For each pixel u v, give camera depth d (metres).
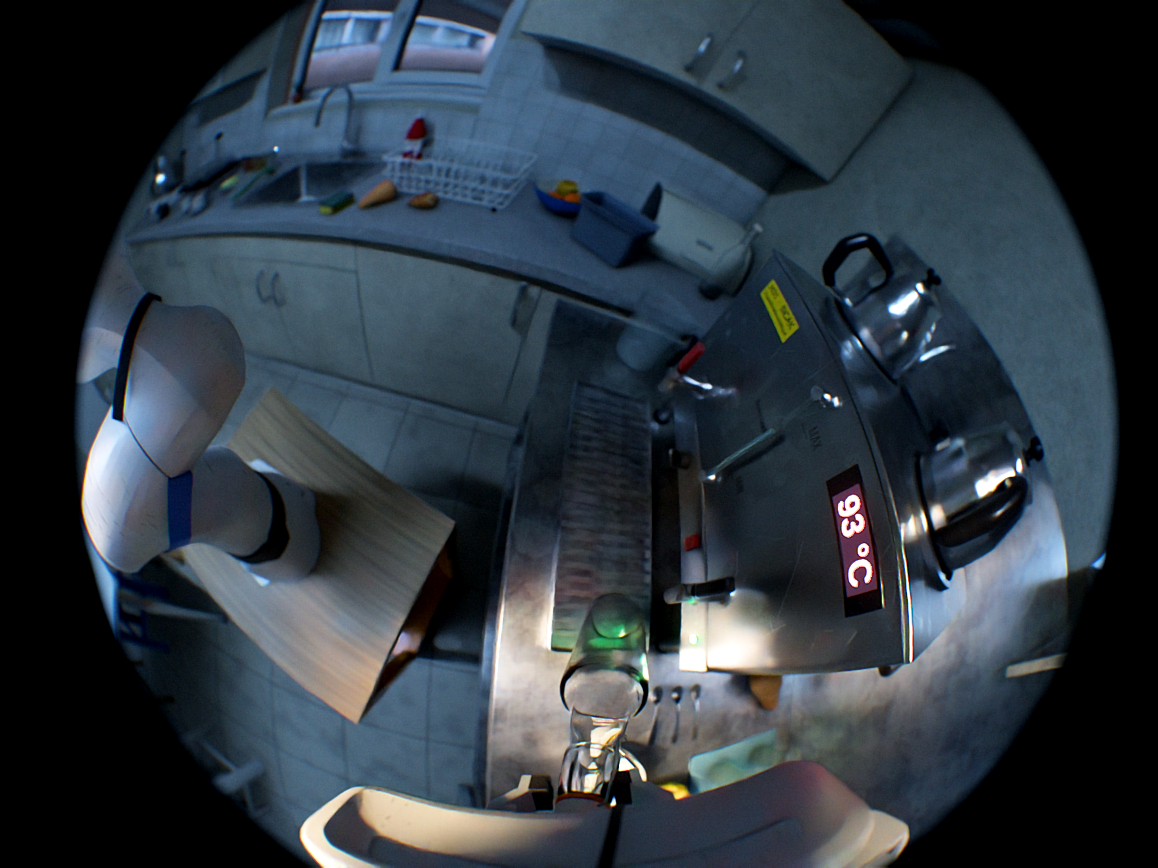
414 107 0.679
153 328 0.061
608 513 0.538
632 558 0.496
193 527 0.120
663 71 0.470
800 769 0.065
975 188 0.197
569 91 0.703
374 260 0.714
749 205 1.017
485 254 0.695
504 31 0.523
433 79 0.662
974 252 0.261
